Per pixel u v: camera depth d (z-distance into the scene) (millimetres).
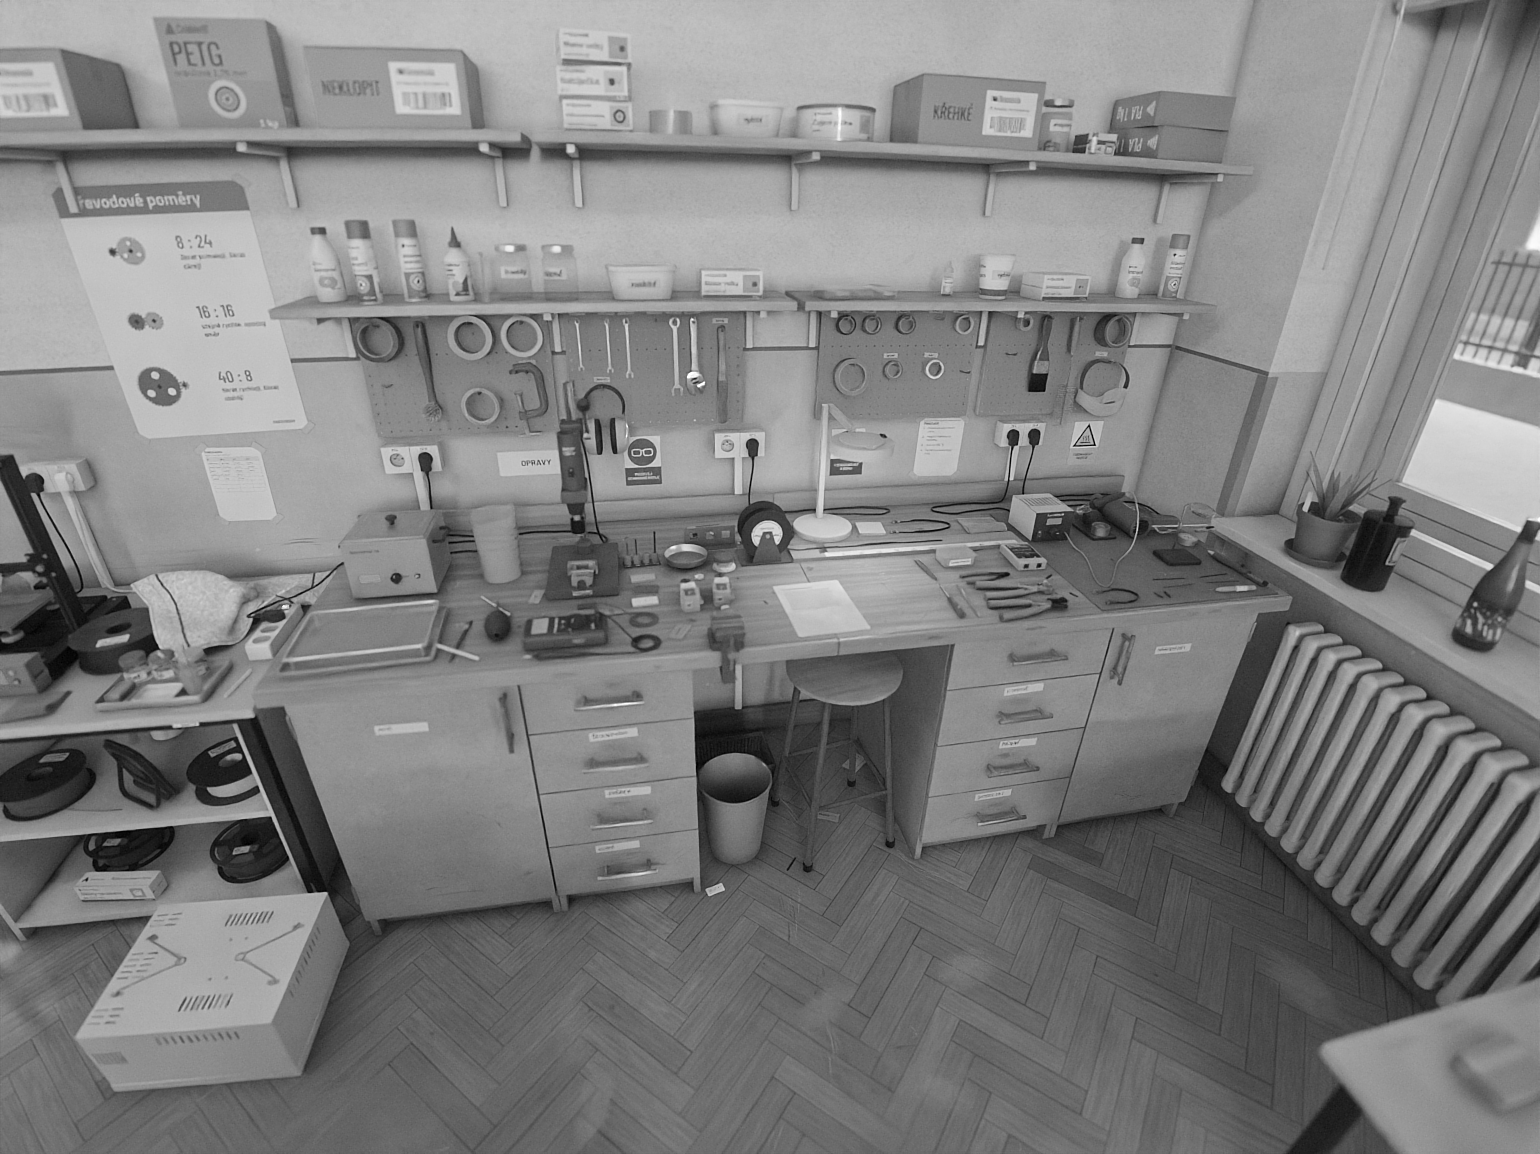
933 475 2312
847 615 1680
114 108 1433
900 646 1626
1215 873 2079
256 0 1466
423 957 1799
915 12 1717
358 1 1504
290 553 2024
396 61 1387
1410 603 1663
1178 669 1941
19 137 1308
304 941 1611
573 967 1791
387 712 1528
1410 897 1624
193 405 1800
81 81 1332
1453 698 1631
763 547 1888
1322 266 1802
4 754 1767
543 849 1791
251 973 1535
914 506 2289
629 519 2142
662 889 2006
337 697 1411
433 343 1830
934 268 2013
